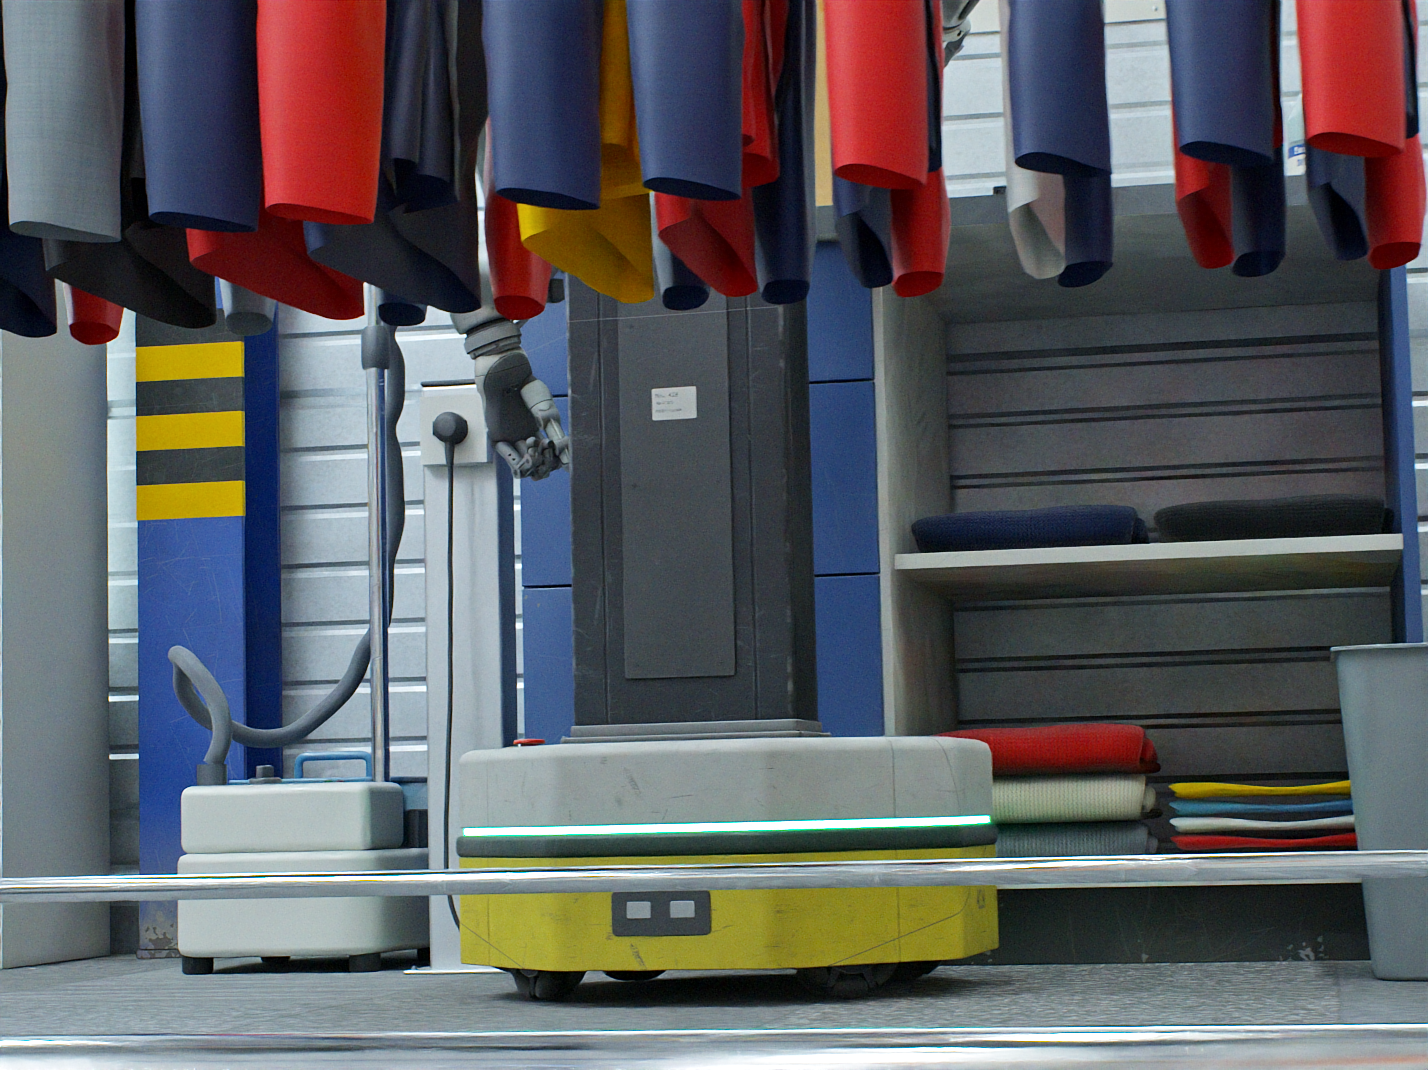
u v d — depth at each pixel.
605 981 3.299
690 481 2.952
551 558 3.524
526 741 3.061
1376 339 4.031
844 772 2.861
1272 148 1.922
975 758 3.036
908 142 1.949
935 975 3.264
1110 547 3.422
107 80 2.087
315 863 3.614
